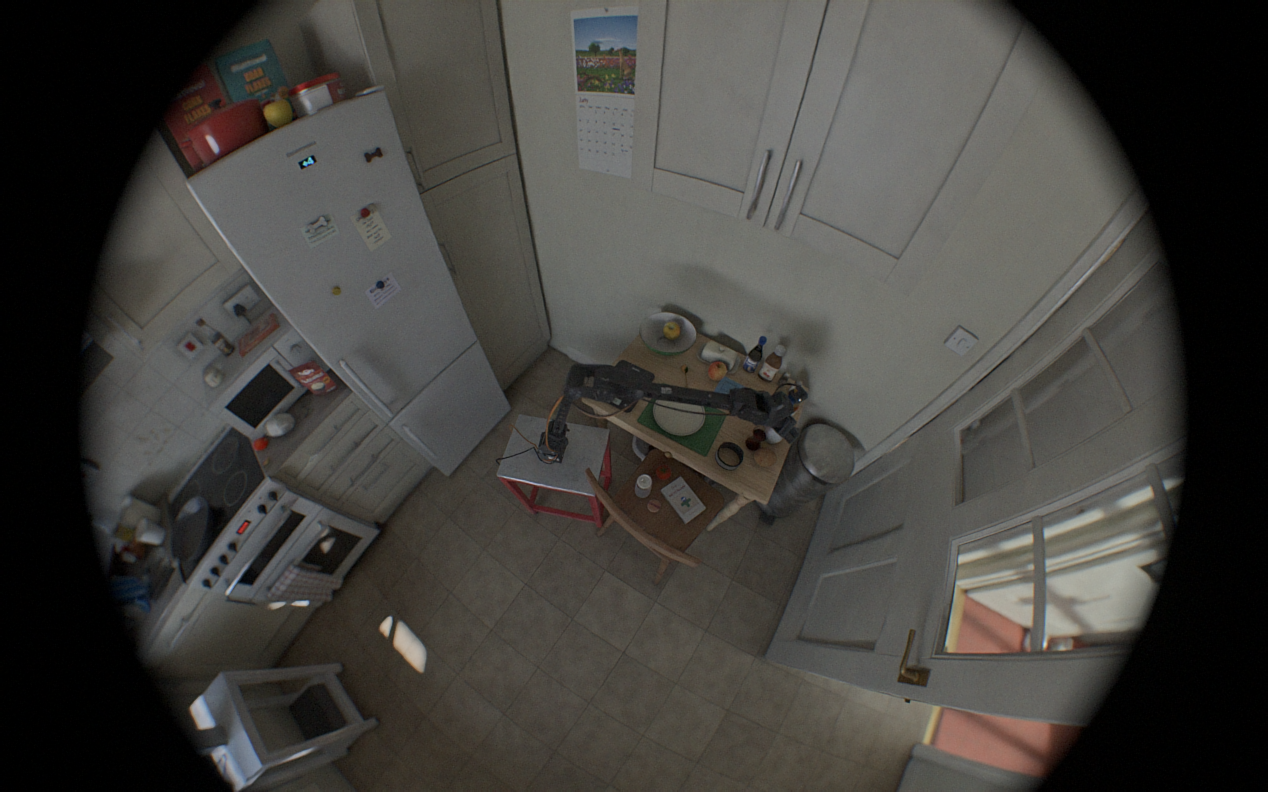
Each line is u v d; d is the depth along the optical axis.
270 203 0.496
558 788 0.965
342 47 0.505
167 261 0.432
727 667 1.321
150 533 0.536
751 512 1.775
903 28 0.262
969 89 0.269
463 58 0.749
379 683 1.131
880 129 0.417
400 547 1.549
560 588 1.518
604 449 1.292
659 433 1.184
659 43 0.484
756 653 1.355
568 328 2.109
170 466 0.706
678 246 1.227
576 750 1.081
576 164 1.155
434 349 1.290
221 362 0.775
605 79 0.819
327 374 0.983
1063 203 0.370
